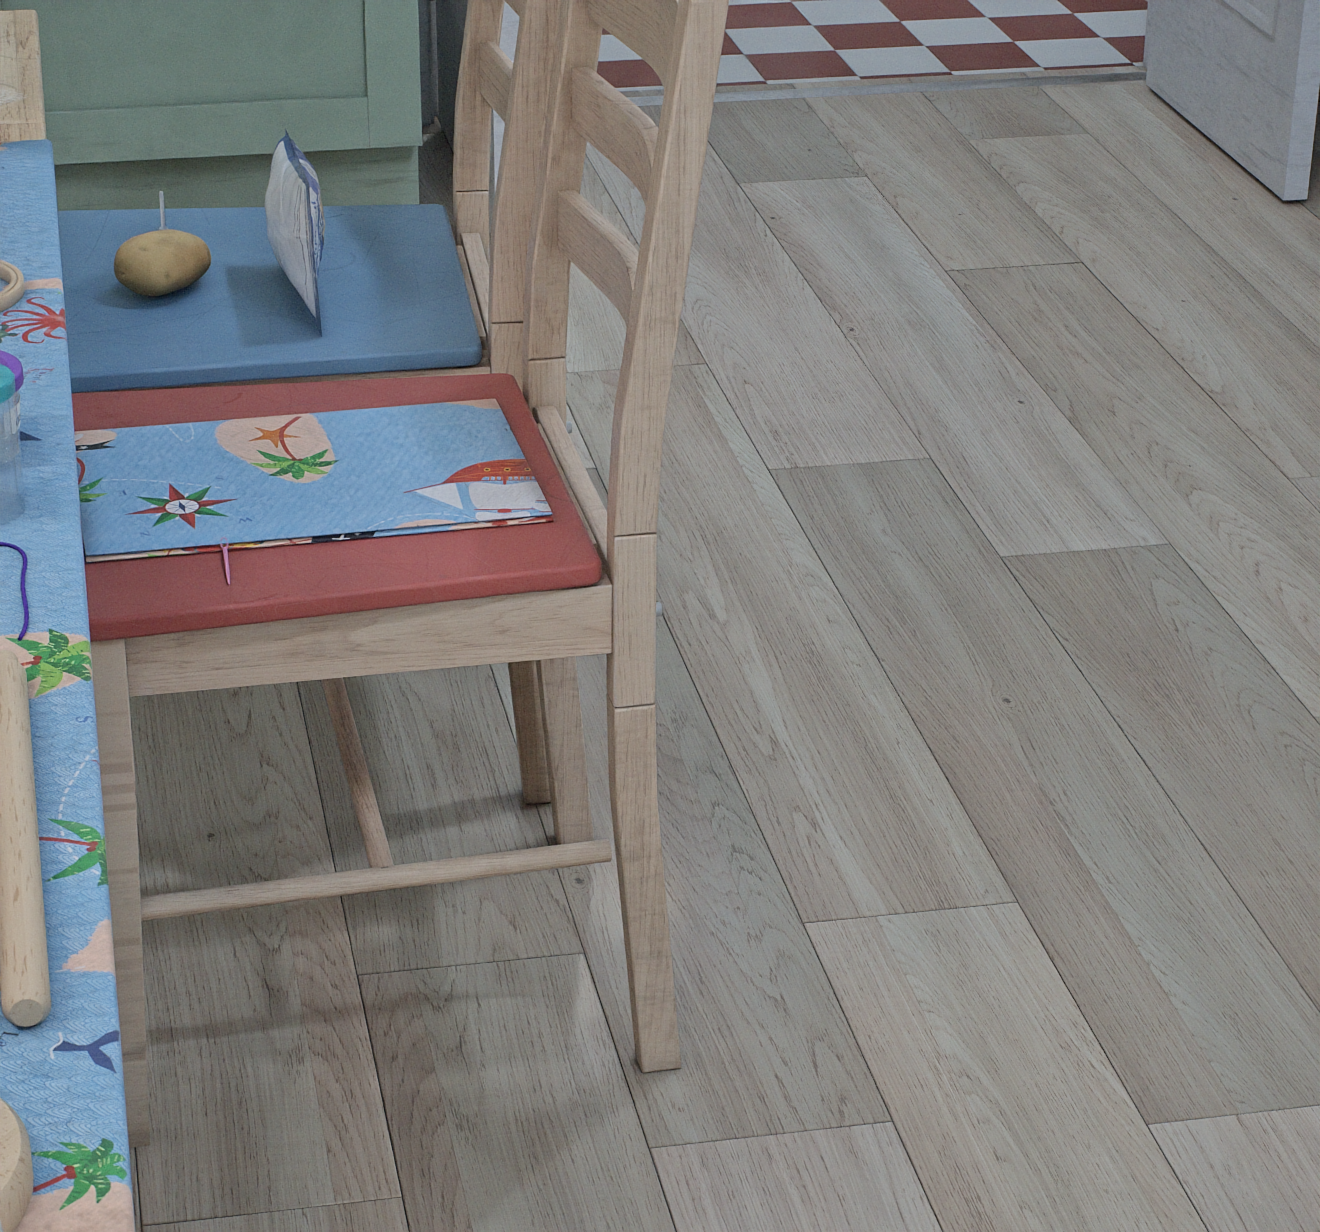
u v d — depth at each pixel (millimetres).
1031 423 3602
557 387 2514
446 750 2879
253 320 2631
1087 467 3487
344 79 3990
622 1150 2321
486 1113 2362
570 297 3969
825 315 3918
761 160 4487
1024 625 3125
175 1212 2248
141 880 2666
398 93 4004
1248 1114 2368
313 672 2195
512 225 2535
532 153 2510
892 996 2512
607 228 2357
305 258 2599
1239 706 2971
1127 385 3713
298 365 2553
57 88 3923
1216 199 4343
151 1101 2372
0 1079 1104
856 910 2630
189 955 2559
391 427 2405
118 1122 1082
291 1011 2485
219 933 2590
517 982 2527
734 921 2613
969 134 4607
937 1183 2287
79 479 2311
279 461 2344
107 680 2140
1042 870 2692
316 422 2413
